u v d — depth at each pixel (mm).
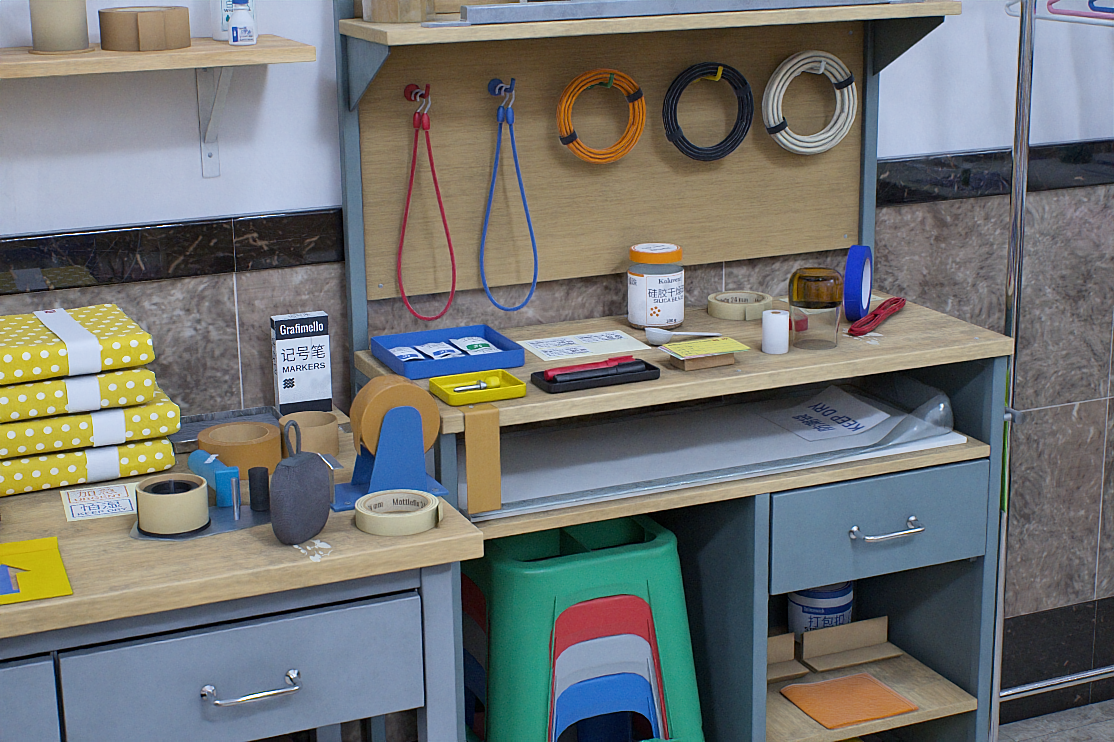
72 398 2334
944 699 2875
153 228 2581
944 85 3089
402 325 2777
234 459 2385
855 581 3182
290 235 2663
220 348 2672
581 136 2790
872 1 2693
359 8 2606
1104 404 3368
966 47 3088
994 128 3150
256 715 2152
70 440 2349
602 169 2817
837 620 3059
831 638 3013
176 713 2111
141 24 2368
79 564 2111
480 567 2632
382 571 2151
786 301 2968
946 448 2753
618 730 3005
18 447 2323
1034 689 3129
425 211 2718
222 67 2452
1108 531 3445
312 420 2527
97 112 2542
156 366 2640
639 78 2806
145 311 2615
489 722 2612
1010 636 3403
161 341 2634
